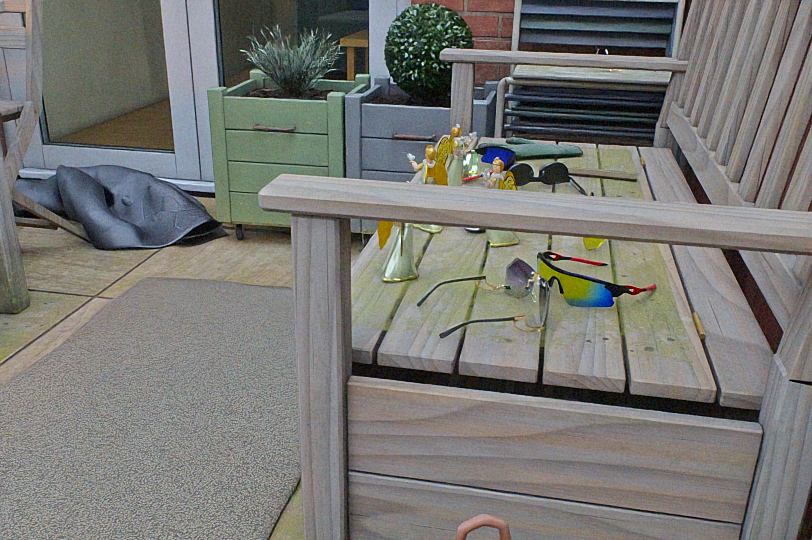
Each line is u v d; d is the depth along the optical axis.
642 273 1.082
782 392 0.733
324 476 0.872
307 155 2.256
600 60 1.735
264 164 2.288
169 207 2.478
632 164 1.639
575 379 0.826
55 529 1.220
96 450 1.412
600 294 0.953
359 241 2.456
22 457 1.388
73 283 2.115
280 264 2.268
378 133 2.189
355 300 0.980
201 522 1.240
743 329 0.926
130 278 2.153
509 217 0.711
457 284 1.031
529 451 0.827
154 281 2.112
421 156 2.190
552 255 1.139
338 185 0.766
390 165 2.217
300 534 1.229
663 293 1.016
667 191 1.459
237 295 2.040
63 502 1.279
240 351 1.766
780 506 0.775
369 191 0.749
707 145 1.329
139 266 2.235
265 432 1.471
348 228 0.795
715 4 1.521
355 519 0.907
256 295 2.041
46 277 2.150
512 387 1.477
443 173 1.198
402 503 0.885
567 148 1.685
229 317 1.926
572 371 0.825
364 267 1.082
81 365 1.692
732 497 0.800
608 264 1.110
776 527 0.785
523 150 1.653
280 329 1.870
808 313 0.710
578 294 0.962
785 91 0.983
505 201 0.727
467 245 1.172
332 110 2.188
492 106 2.326
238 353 1.757
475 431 0.831
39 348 1.774
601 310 0.967
